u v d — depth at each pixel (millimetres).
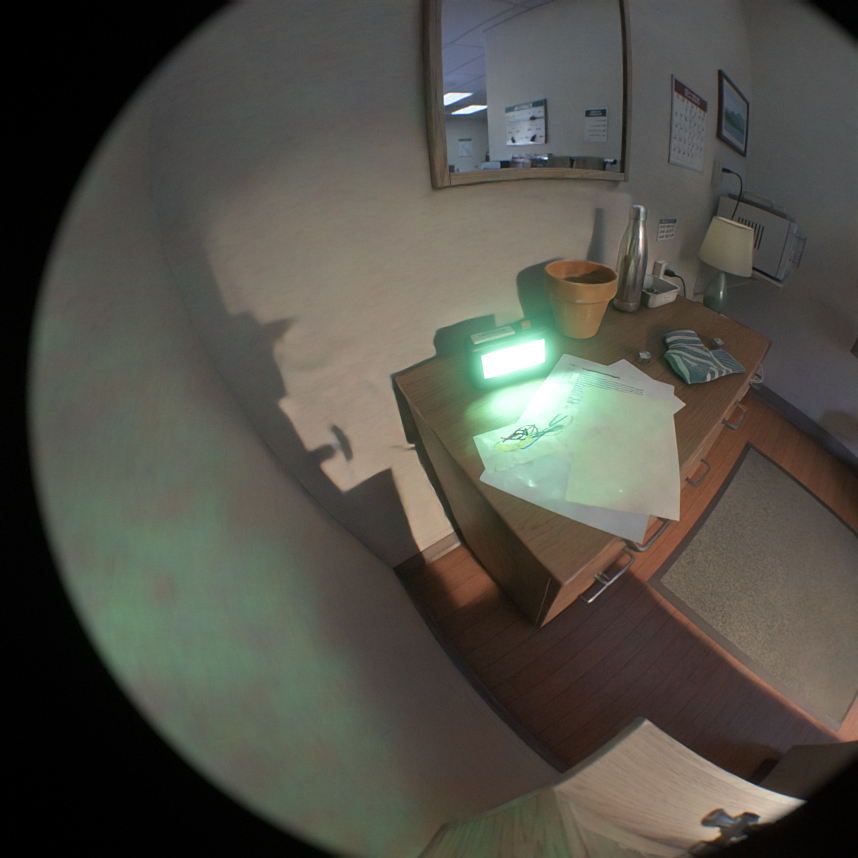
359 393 519
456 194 426
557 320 590
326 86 192
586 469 378
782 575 830
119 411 82
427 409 465
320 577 352
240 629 123
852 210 639
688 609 832
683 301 754
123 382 92
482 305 595
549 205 548
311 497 538
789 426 1439
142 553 64
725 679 590
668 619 822
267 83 132
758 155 918
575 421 437
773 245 837
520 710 625
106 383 68
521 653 782
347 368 478
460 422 444
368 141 289
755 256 928
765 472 1225
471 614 886
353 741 121
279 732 66
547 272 532
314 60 149
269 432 423
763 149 871
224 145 153
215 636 90
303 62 141
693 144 677
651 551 1030
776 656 581
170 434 154
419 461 722
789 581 800
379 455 628
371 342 484
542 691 676
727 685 569
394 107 274
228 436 286
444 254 480
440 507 889
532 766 343
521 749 415
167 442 145
